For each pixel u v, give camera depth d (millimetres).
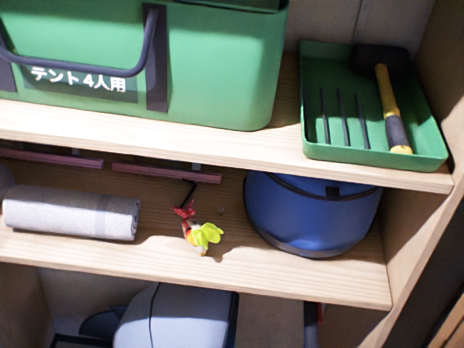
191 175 1102
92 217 915
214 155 714
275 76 718
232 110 733
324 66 936
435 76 845
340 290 923
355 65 897
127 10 649
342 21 935
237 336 1688
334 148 698
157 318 1103
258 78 698
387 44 957
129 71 677
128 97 737
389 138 744
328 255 960
